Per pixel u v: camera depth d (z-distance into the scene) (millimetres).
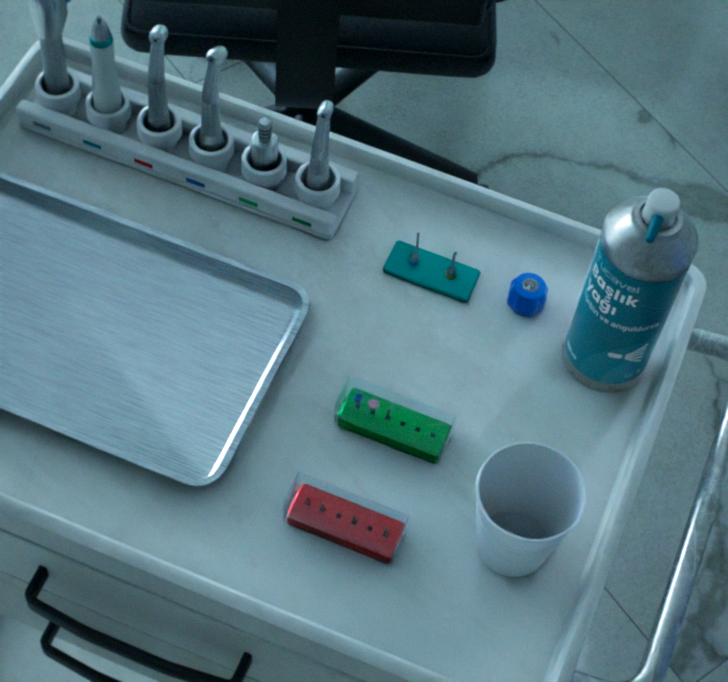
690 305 1113
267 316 1098
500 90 2394
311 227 1132
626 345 1033
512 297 1108
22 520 984
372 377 1079
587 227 1145
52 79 1141
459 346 1099
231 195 1139
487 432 1062
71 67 1214
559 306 1125
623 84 2423
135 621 1060
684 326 1103
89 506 1007
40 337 1073
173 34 1792
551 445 1061
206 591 963
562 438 1065
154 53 1084
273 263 1125
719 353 1117
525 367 1094
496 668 969
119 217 1116
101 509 1006
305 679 1019
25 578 1079
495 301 1123
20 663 1602
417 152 2186
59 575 1044
